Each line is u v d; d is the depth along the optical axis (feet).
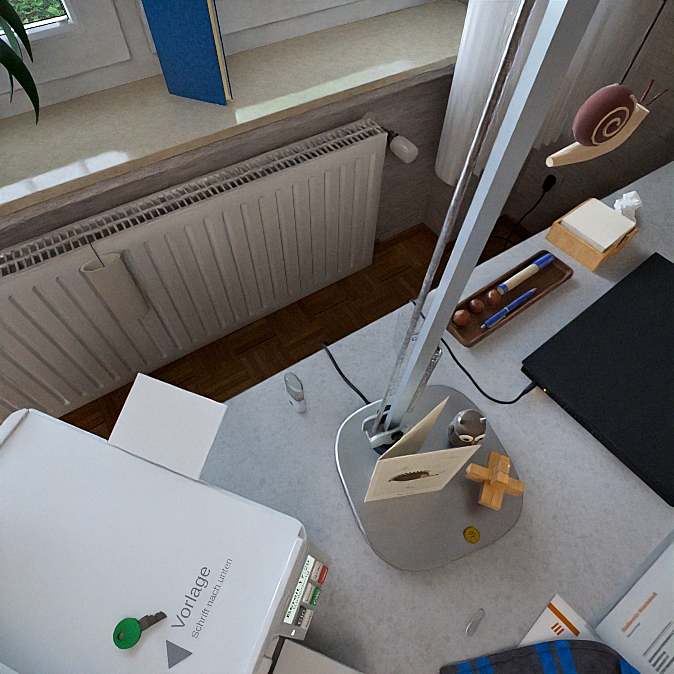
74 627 1.093
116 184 2.817
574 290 2.468
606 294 2.354
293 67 3.278
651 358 2.133
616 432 1.919
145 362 4.298
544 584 1.659
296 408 2.003
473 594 1.639
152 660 1.059
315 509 1.802
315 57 3.370
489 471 1.698
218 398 4.770
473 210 0.843
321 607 1.611
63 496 1.270
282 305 4.870
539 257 2.534
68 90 2.972
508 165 0.751
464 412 1.788
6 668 1.017
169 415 1.348
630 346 2.171
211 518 1.244
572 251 2.583
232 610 1.121
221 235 3.639
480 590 1.647
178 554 1.191
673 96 3.917
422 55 3.414
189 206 3.284
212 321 4.393
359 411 1.989
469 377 2.141
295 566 1.190
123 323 3.768
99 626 1.096
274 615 1.095
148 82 3.136
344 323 5.342
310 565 1.370
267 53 3.398
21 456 1.333
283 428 1.994
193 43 2.680
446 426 1.954
